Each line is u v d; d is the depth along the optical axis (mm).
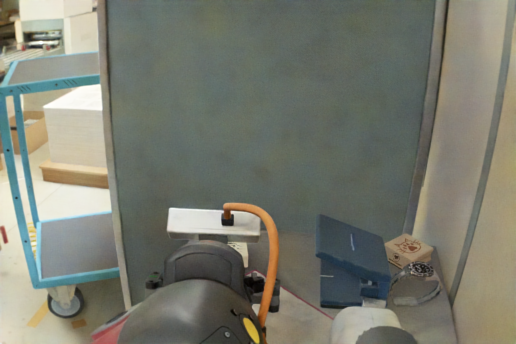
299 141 1007
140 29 965
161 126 1050
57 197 2918
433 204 946
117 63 1006
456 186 775
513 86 523
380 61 907
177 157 1074
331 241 695
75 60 1781
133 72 1008
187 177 1090
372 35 888
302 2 887
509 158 527
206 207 1114
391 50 893
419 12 851
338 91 948
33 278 1719
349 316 366
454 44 843
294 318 672
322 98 960
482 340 534
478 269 601
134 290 1265
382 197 1024
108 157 1101
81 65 1685
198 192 1101
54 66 1687
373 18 874
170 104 1024
